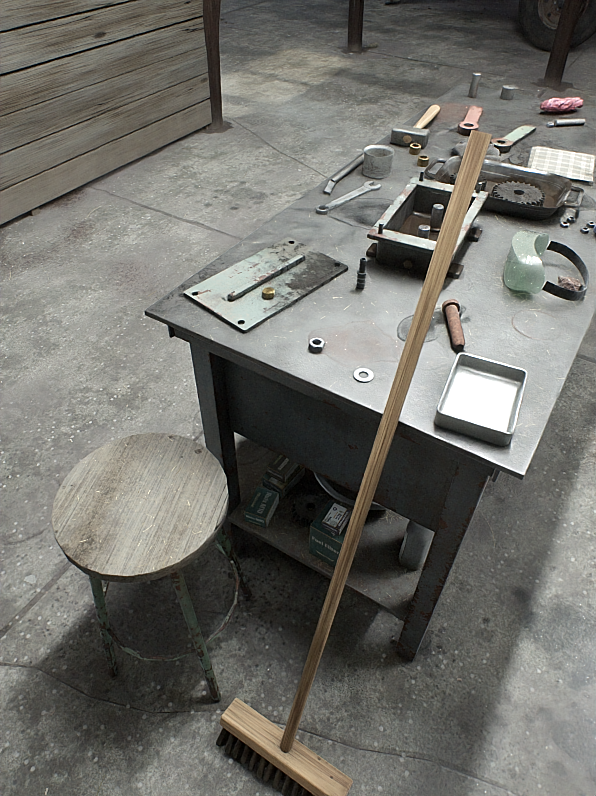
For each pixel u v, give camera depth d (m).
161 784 1.240
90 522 1.009
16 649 1.439
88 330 2.351
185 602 1.092
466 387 0.897
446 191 1.231
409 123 1.714
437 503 1.053
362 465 1.106
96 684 1.383
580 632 1.487
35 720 1.326
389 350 0.965
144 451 1.125
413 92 4.542
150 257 2.756
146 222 2.999
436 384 0.907
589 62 5.194
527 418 0.857
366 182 1.410
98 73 3.006
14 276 2.625
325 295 1.076
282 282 1.091
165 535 0.992
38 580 1.571
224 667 1.414
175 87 3.496
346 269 1.131
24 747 1.287
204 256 2.768
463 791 1.238
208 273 1.124
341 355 0.954
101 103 3.092
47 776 1.248
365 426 1.030
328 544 1.316
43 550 1.636
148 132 3.451
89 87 2.993
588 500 1.782
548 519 1.731
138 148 3.433
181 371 2.181
